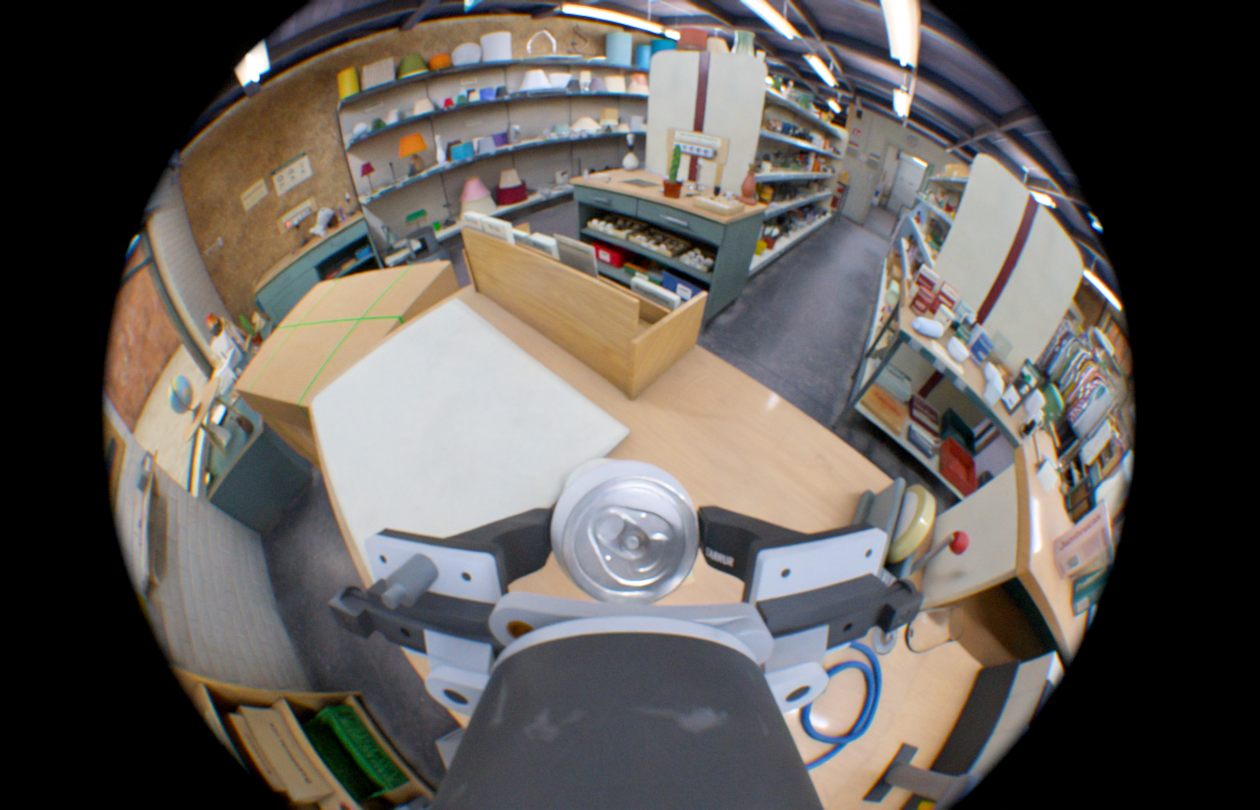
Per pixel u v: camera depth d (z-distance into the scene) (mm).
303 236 1796
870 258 3334
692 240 1992
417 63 1211
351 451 380
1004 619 170
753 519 118
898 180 6258
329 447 381
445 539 77
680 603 301
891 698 183
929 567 277
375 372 479
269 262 1590
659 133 1672
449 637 59
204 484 614
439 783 484
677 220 1452
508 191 3019
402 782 372
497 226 440
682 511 127
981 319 914
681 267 1728
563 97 2825
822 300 2369
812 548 67
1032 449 572
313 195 1617
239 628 395
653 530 124
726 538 115
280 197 1294
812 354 1914
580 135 2994
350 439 393
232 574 559
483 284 599
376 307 788
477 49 1460
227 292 1254
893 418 1296
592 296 383
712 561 120
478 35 1465
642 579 120
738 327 2036
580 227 2052
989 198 494
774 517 358
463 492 357
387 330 711
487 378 468
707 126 1436
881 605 58
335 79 822
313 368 634
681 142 1629
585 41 2045
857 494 371
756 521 115
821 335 2052
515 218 3255
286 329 781
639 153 4447
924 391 1462
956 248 850
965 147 1609
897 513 266
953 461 1150
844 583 66
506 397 446
